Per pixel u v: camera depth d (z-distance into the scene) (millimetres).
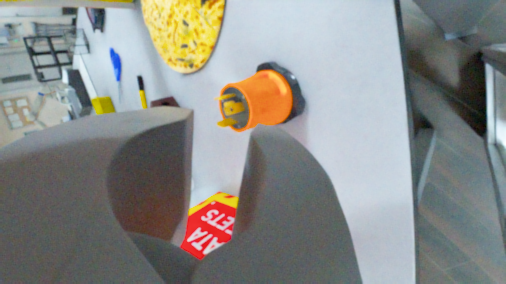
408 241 198
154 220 75
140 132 56
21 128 4808
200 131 417
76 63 1268
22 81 4863
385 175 195
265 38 238
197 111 399
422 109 777
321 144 233
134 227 60
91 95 1197
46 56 5184
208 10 273
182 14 311
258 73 227
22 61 4855
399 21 158
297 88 226
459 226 805
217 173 425
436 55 695
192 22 301
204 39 297
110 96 871
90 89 1157
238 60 279
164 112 83
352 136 205
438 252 892
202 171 471
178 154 79
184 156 85
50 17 4057
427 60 717
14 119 4709
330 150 228
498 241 722
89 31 789
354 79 186
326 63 199
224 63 301
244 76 282
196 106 396
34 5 328
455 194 784
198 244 285
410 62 755
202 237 299
